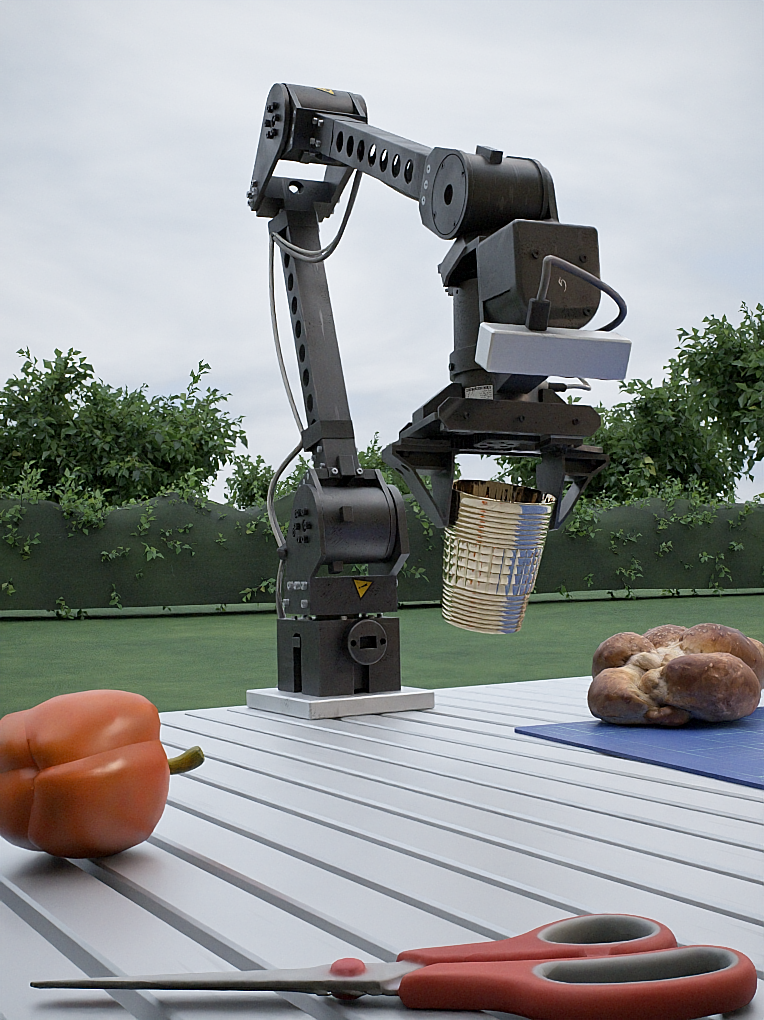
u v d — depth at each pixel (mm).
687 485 22319
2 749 523
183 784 739
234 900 477
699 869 508
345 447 1119
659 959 363
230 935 431
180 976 365
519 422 787
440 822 616
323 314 1174
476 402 780
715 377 39930
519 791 698
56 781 511
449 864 533
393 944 417
